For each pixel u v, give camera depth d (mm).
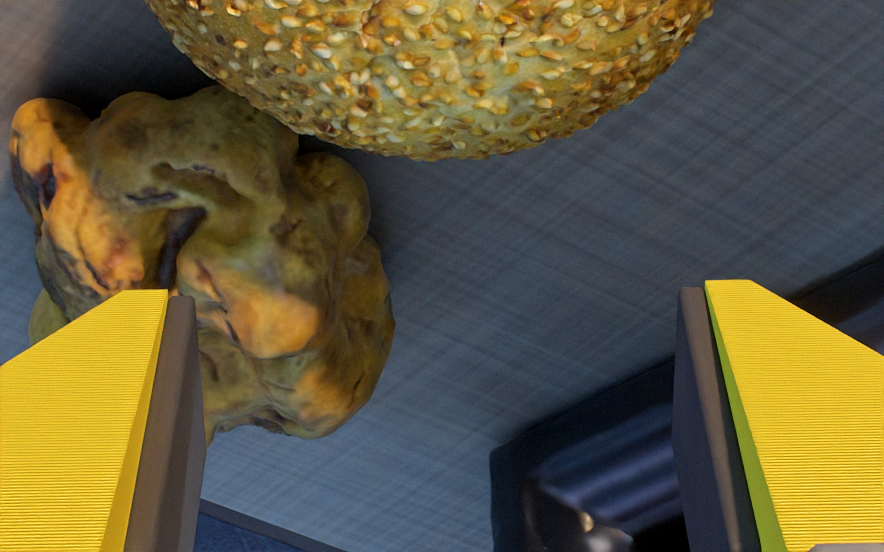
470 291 336
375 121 249
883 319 322
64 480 140
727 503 145
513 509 356
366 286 313
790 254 328
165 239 292
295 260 288
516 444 362
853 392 151
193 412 166
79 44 292
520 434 367
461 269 331
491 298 337
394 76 242
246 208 288
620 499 349
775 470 140
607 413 351
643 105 302
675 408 172
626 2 237
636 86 254
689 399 162
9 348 347
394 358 350
